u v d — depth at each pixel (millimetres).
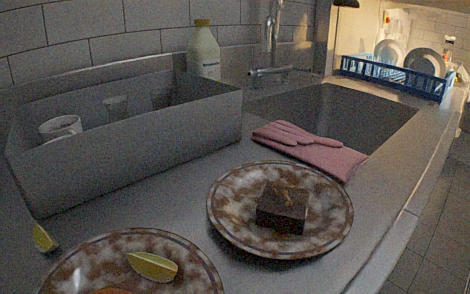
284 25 954
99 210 335
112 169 359
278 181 393
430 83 912
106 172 354
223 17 763
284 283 243
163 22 646
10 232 279
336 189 352
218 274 233
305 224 311
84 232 296
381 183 392
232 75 856
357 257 266
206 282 226
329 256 271
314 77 1073
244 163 450
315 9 1040
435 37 1917
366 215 327
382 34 1637
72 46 518
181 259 251
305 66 1110
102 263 247
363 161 454
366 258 264
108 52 583
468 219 1400
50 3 442
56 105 497
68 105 516
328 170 411
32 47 455
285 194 316
